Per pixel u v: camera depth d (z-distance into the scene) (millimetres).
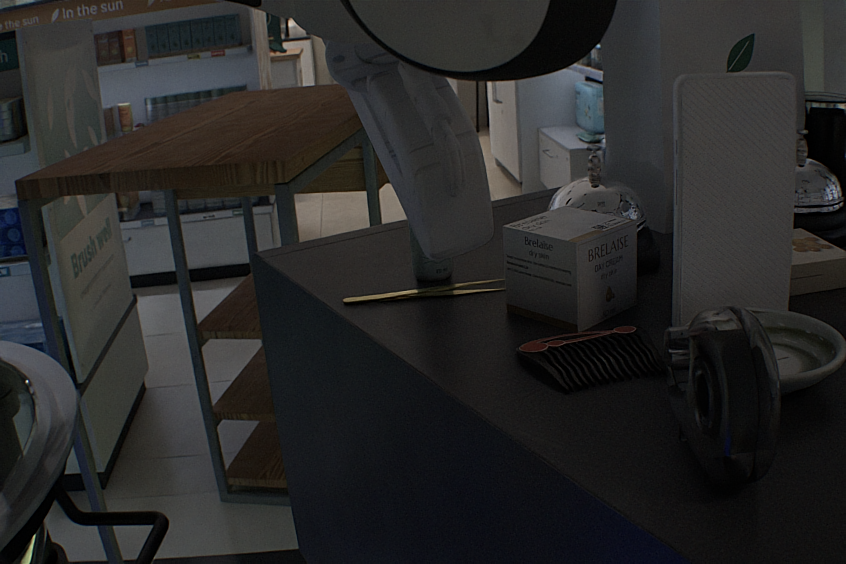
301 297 665
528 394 465
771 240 505
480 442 453
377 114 423
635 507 355
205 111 1935
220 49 3653
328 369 647
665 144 699
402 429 544
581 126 4695
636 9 704
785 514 335
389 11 246
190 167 1278
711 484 365
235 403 2143
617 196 626
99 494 1540
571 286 532
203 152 1384
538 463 404
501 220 798
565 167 4315
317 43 7097
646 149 728
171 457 2403
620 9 717
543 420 436
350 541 704
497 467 442
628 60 728
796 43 736
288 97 2039
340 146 1547
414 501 555
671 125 695
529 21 238
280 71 5369
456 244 421
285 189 1266
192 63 3921
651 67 698
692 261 504
